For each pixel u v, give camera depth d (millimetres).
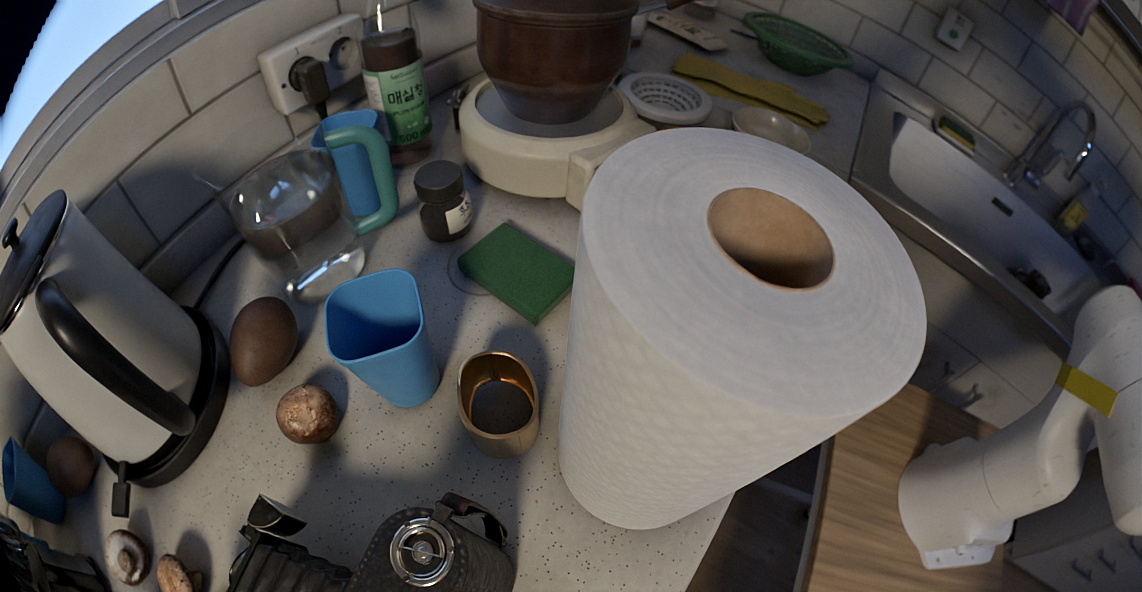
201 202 333
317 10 329
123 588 177
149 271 295
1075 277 731
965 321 648
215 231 358
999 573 425
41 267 103
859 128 693
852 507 472
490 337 361
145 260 292
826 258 135
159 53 211
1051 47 503
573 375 176
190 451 250
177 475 245
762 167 153
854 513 468
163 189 281
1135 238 576
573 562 276
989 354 652
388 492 282
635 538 290
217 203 345
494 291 372
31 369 107
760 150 159
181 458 243
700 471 148
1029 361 596
